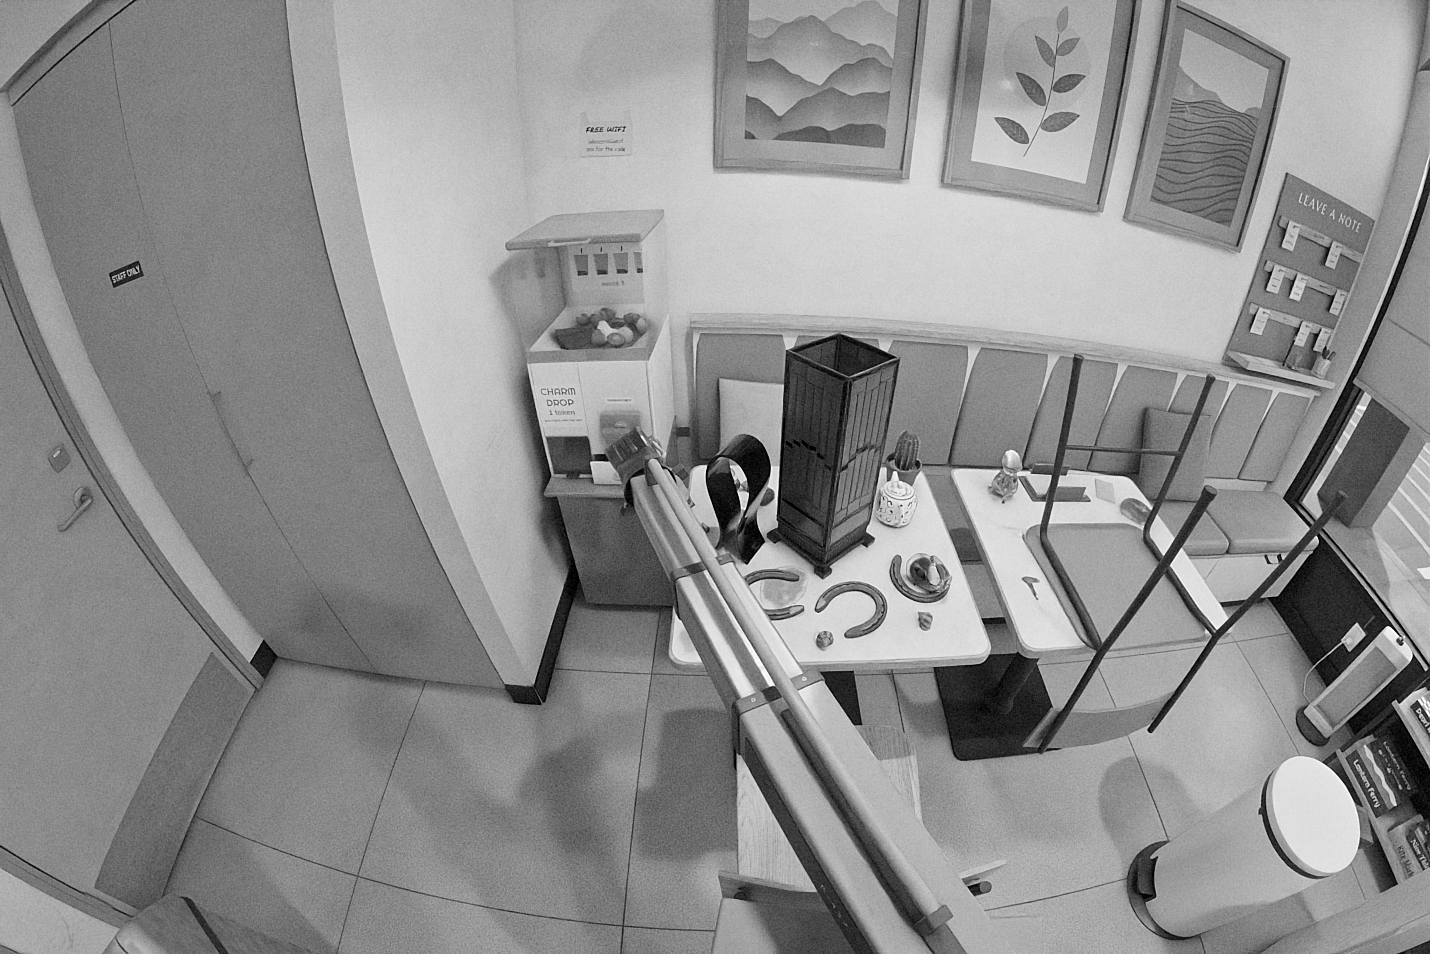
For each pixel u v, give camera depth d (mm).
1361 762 1187
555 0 1014
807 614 1047
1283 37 926
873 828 386
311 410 966
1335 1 776
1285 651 1821
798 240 1504
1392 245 1214
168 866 887
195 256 699
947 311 1650
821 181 1392
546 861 1252
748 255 1530
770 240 1502
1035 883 1234
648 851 1309
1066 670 1809
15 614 557
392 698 1577
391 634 1476
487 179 1116
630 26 1086
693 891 1232
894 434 1843
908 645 996
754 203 1429
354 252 740
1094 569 1147
